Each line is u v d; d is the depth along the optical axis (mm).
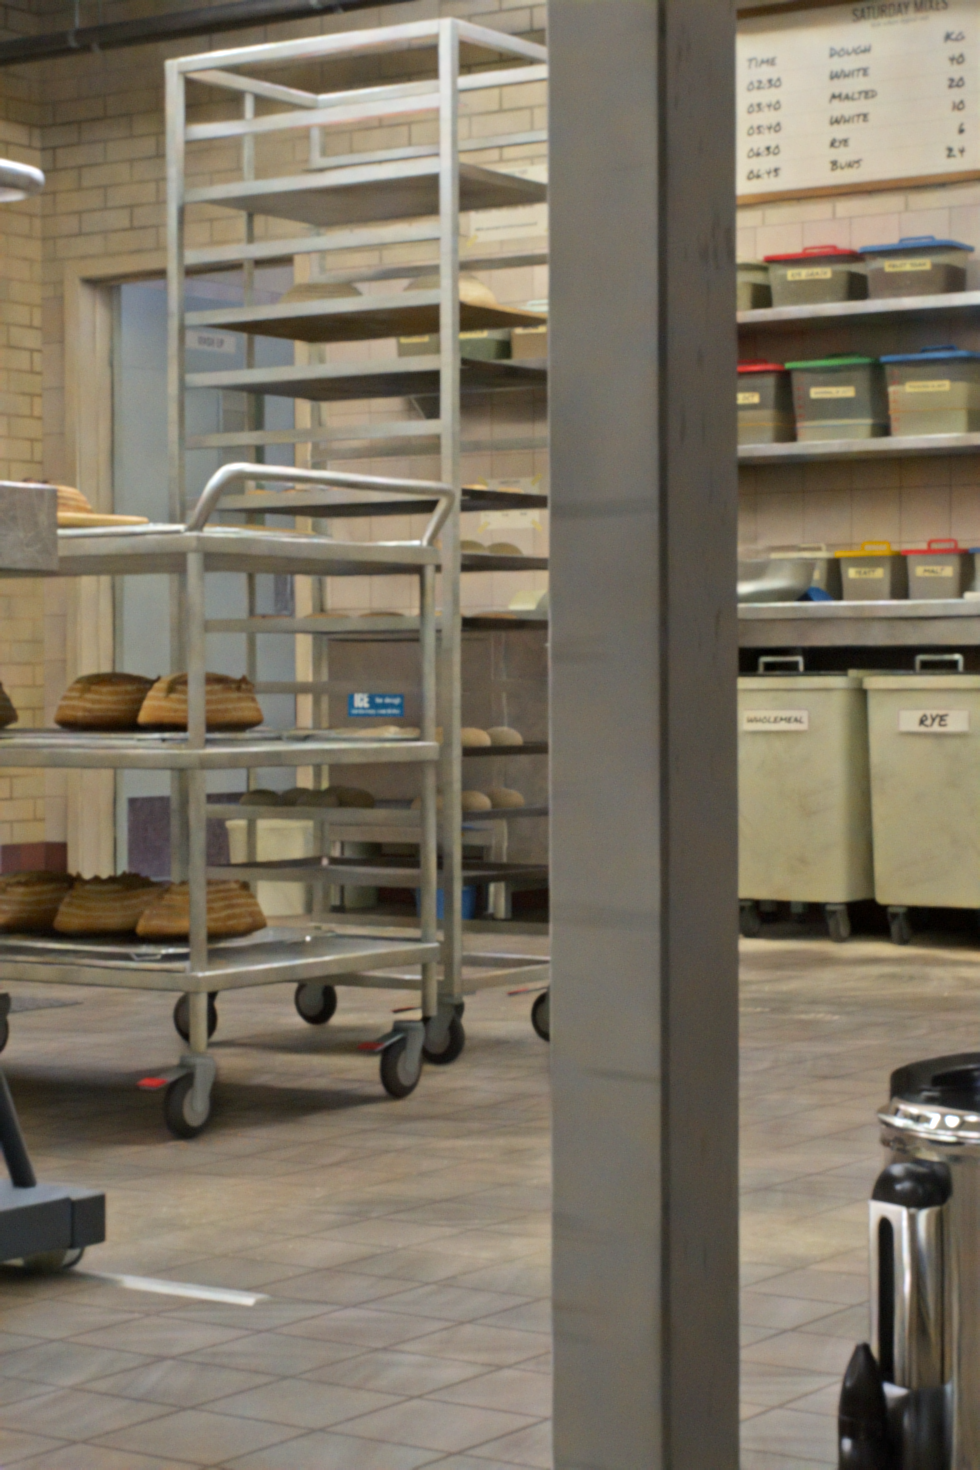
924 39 8352
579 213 680
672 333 670
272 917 8837
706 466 681
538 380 5615
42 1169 4246
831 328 8536
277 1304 3314
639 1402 675
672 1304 672
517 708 8333
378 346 9428
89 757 4600
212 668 10605
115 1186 4099
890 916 7767
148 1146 4454
